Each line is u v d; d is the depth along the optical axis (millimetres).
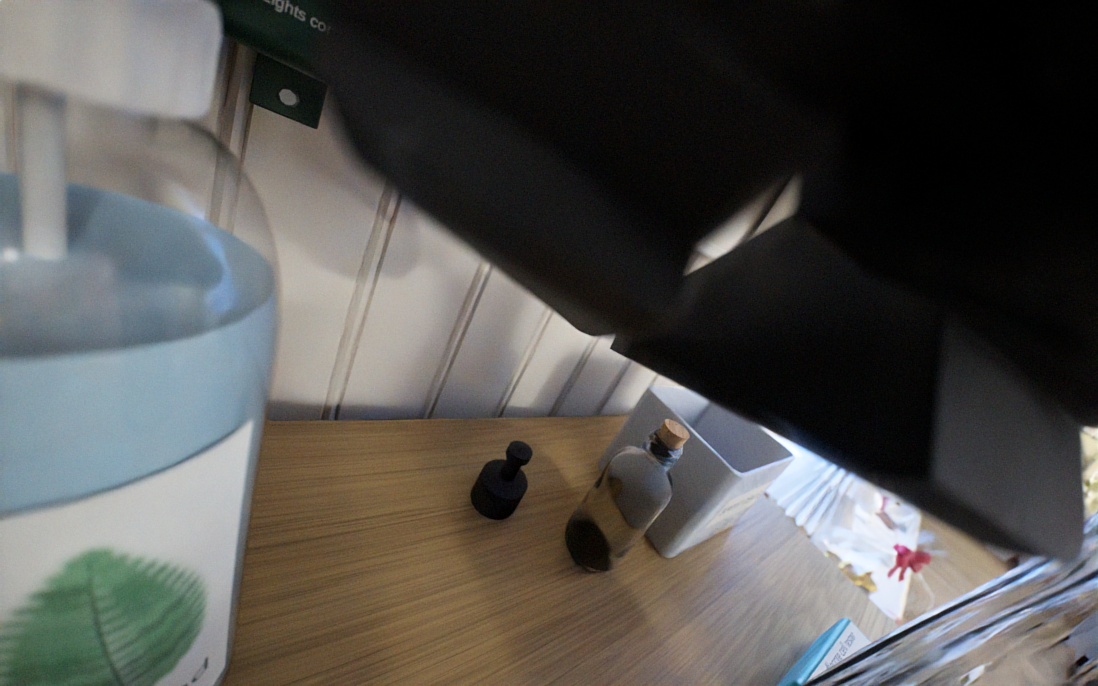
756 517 337
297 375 209
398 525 176
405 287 215
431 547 174
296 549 145
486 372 288
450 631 146
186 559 59
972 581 2581
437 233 208
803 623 242
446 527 187
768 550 300
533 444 280
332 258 186
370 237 192
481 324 260
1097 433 3949
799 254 56
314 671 116
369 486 186
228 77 132
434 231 206
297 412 222
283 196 160
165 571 55
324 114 152
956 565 2713
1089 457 4127
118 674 57
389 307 217
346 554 153
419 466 212
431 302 230
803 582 282
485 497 200
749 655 200
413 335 236
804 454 877
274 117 144
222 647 87
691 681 173
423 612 148
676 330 75
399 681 124
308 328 198
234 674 105
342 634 128
